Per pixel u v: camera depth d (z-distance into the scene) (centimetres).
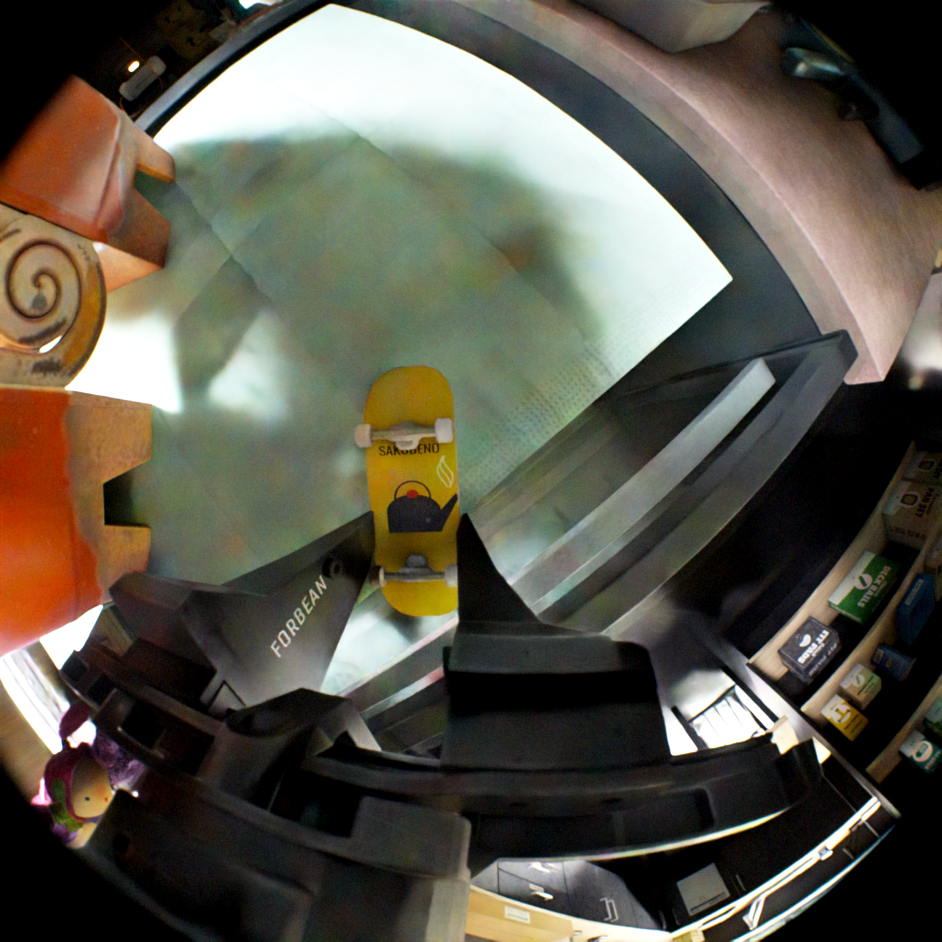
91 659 5.4
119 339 12.8
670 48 12.4
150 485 13.5
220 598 5.7
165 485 13.5
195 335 12.8
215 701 5.1
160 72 88.4
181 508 13.5
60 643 15.2
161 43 78.4
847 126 12.3
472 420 12.8
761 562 108.0
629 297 12.2
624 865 126.4
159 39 74.5
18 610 5.9
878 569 80.9
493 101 11.5
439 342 12.6
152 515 13.6
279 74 11.4
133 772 7.1
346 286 12.5
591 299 12.3
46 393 7.2
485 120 11.6
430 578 11.6
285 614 7.6
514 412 12.7
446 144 11.8
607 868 126.7
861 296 14.2
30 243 5.1
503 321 12.5
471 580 8.0
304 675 8.2
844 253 14.0
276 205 12.2
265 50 11.2
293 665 7.8
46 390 7.2
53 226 5.8
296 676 7.8
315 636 8.8
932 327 92.8
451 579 11.3
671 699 113.7
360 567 11.2
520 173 11.9
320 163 12.0
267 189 12.1
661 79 13.6
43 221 5.3
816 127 12.8
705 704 113.7
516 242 12.2
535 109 11.5
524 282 12.3
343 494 13.2
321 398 12.9
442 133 11.7
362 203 12.1
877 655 61.4
